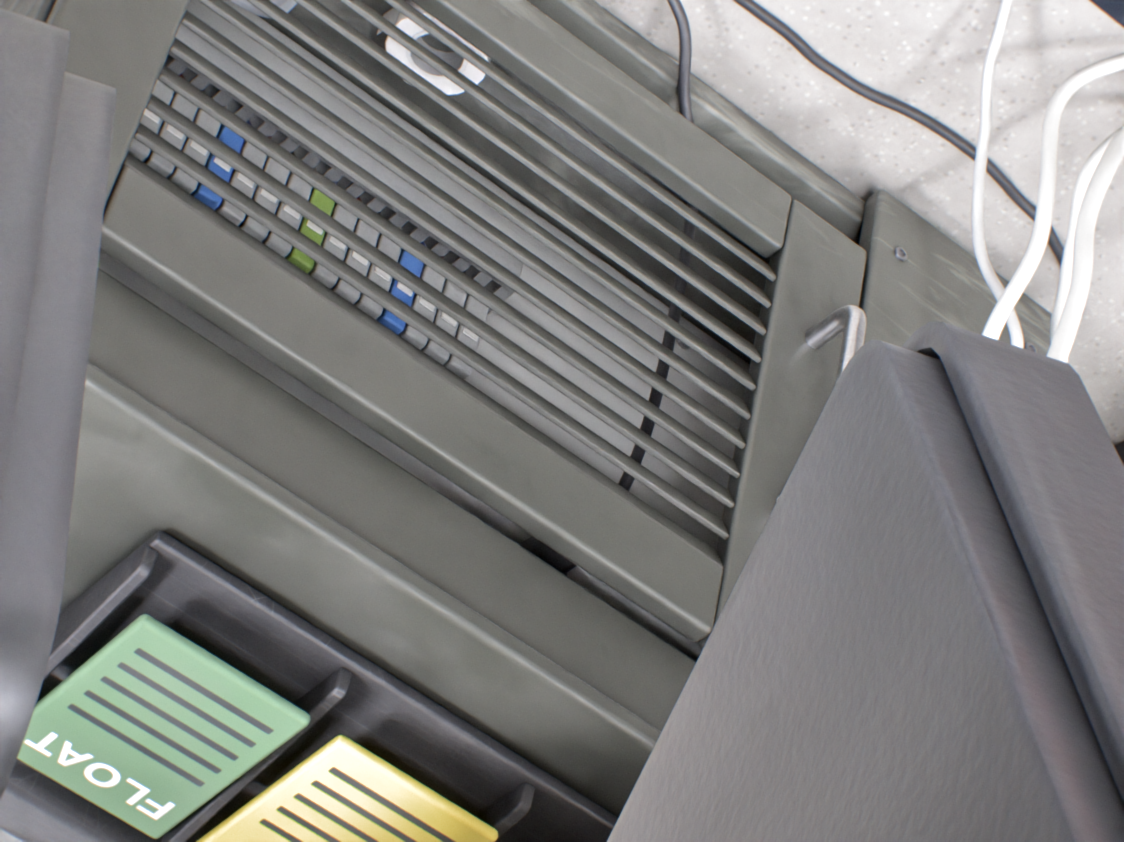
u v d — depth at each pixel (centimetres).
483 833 127.5
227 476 121.2
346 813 127.9
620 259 143.4
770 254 152.0
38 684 7.5
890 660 10.1
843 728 10.3
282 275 128.4
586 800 130.8
